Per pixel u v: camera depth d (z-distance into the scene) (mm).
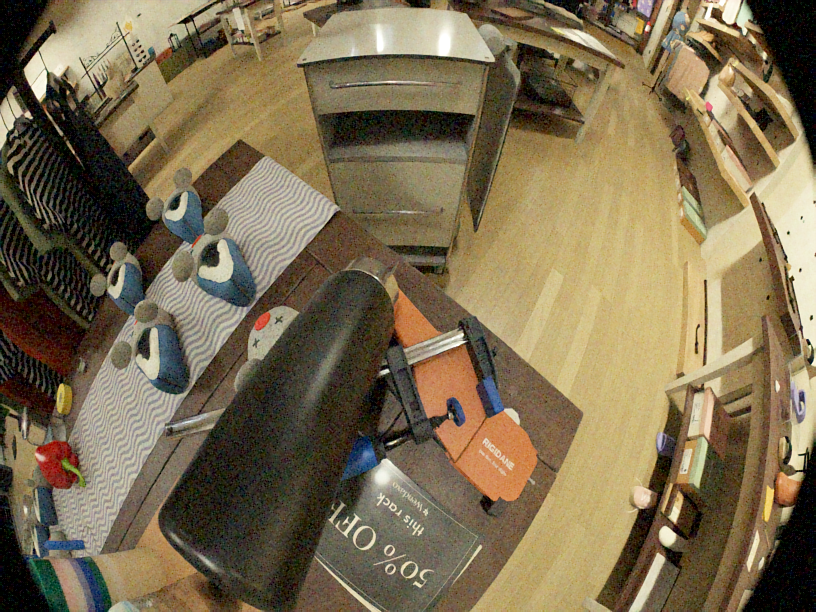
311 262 343
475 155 946
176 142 1919
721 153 865
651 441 880
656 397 960
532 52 2167
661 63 2340
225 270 272
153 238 382
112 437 241
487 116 760
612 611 466
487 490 211
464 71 482
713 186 1224
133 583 119
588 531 775
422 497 238
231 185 413
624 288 1203
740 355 468
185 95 2440
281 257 347
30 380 223
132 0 1468
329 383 133
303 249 352
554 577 716
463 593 196
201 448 91
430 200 839
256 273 339
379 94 545
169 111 2318
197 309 321
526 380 280
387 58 452
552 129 1739
